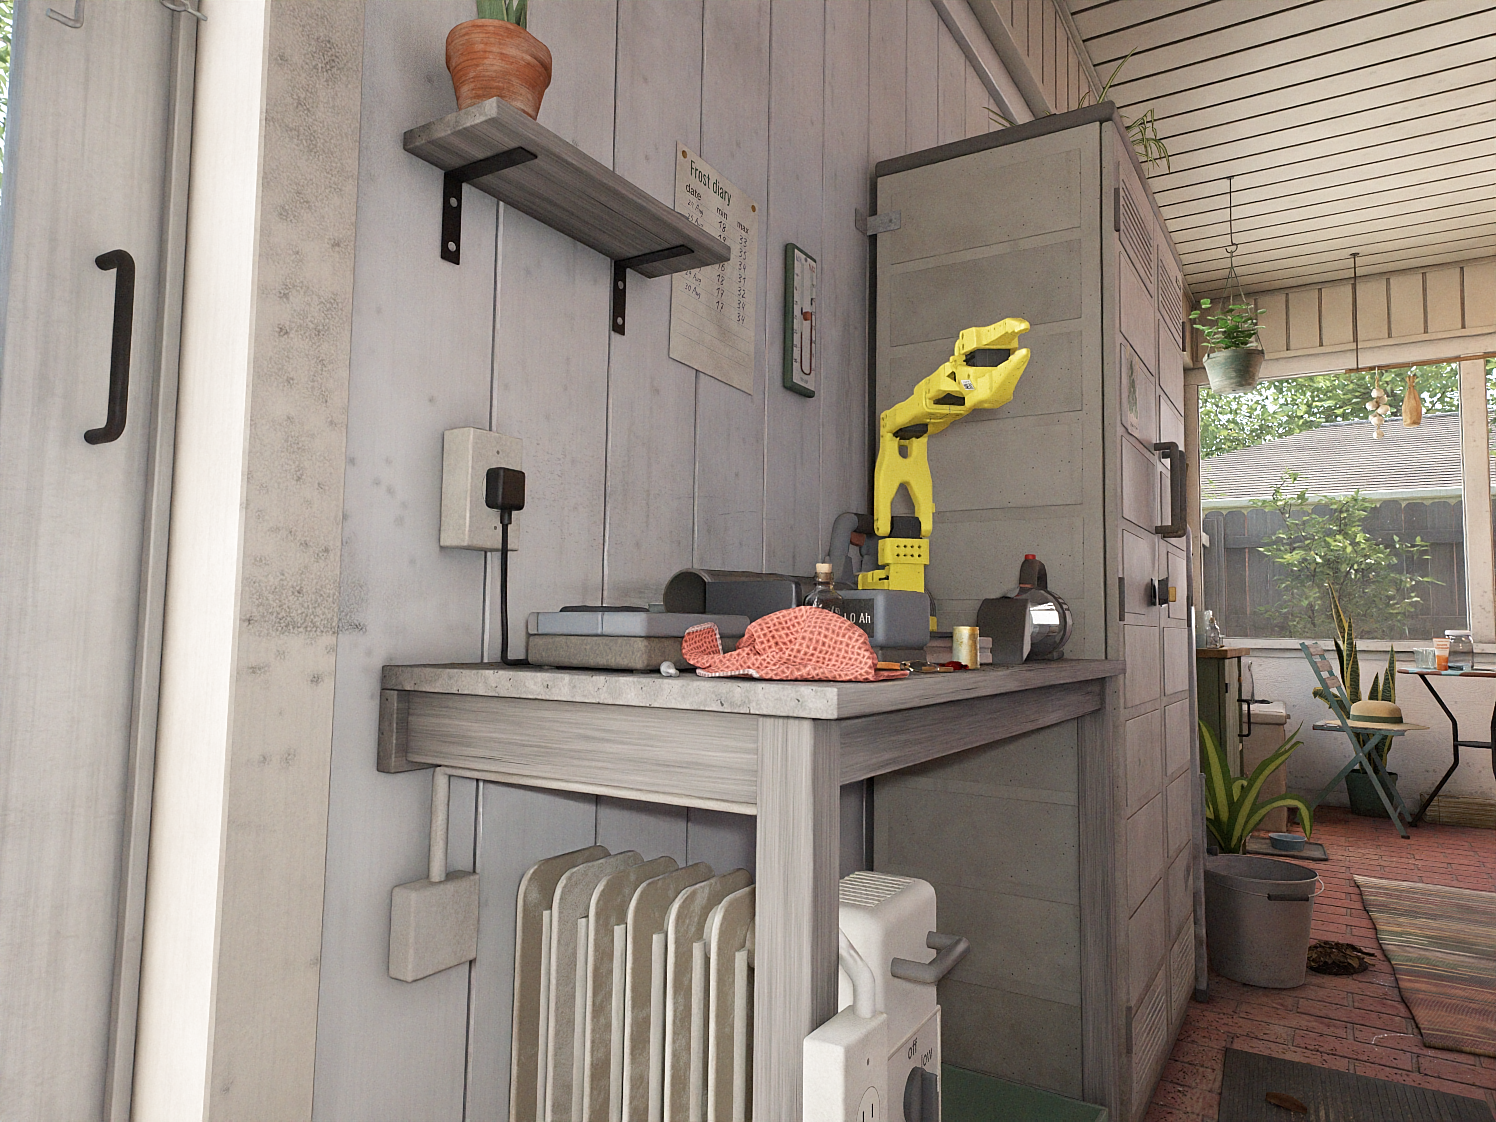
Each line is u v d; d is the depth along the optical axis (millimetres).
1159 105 3378
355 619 851
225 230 779
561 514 1079
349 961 838
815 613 733
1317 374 5114
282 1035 758
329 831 824
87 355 757
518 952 914
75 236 753
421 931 864
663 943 877
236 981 728
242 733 736
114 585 769
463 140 886
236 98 784
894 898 790
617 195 993
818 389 1627
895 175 1789
